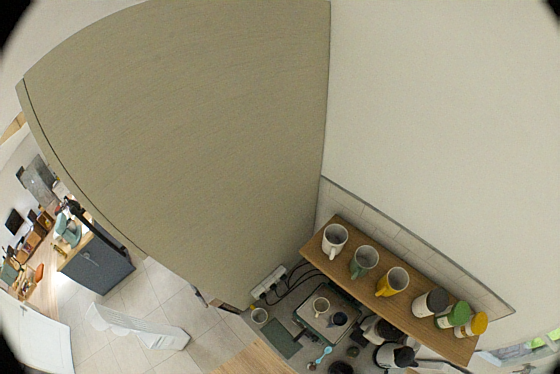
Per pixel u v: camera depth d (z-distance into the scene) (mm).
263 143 401
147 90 177
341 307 667
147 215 269
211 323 1534
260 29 236
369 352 705
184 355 1233
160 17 125
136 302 1560
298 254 1036
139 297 1615
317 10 275
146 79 167
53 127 86
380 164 481
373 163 498
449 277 441
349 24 298
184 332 1404
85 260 1190
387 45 277
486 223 287
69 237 1004
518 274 207
